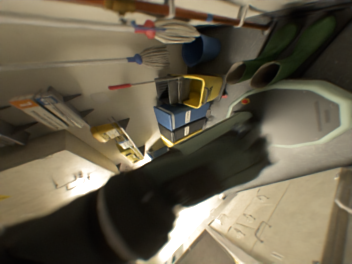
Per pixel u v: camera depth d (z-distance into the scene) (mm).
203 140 453
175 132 1079
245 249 570
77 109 698
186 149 412
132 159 1093
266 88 526
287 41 506
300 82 446
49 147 586
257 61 510
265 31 554
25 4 315
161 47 684
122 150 967
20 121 583
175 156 82
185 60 820
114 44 591
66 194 809
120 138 886
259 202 885
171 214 60
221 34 711
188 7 384
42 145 602
